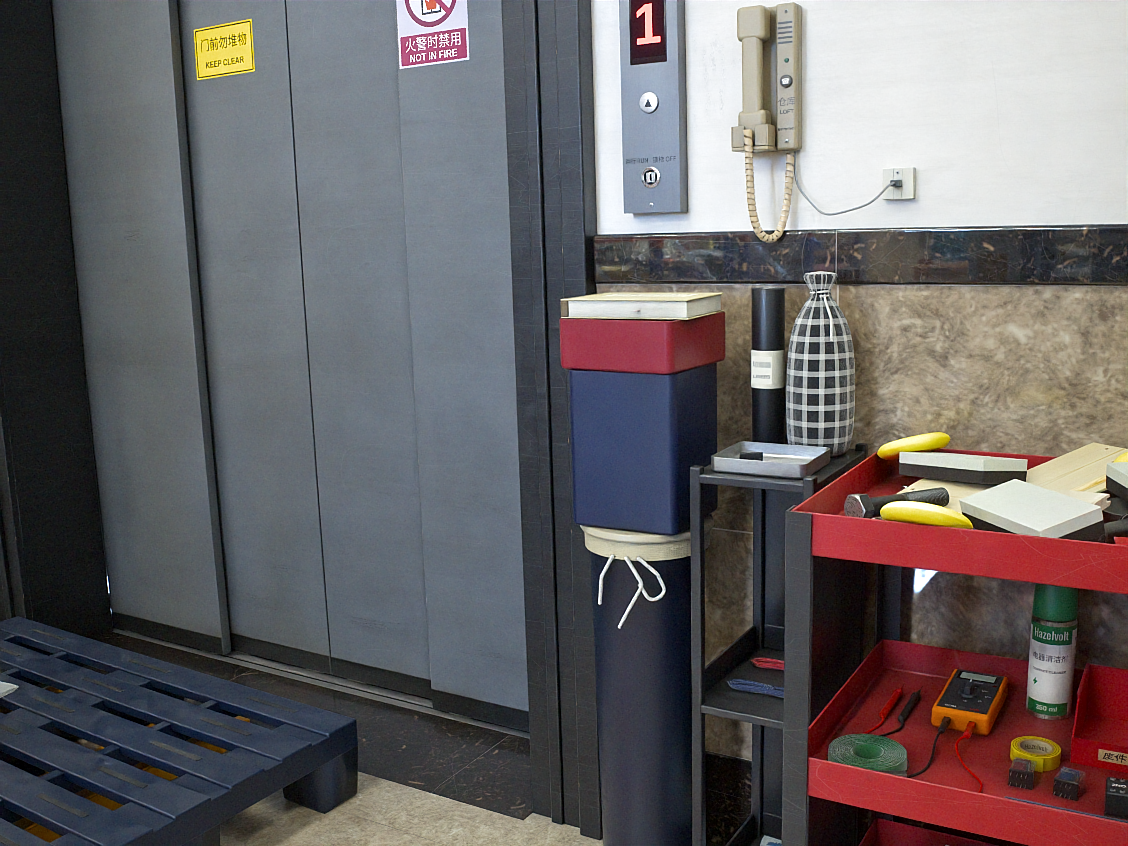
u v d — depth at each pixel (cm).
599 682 171.6
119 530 306.7
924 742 140.3
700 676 155.2
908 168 155.2
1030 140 147.7
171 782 192.1
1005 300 151.1
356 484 262.3
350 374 257.4
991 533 113.0
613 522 162.8
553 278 187.3
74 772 196.3
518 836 202.6
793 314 167.3
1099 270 143.4
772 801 180.5
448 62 224.1
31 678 244.4
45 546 294.2
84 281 296.4
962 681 151.1
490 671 245.6
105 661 249.0
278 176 258.7
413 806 214.4
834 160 162.0
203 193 272.6
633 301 157.0
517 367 194.9
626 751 169.0
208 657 293.1
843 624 158.2
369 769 229.5
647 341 154.2
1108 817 118.4
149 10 266.4
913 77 154.2
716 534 180.3
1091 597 151.7
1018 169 149.2
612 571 164.3
